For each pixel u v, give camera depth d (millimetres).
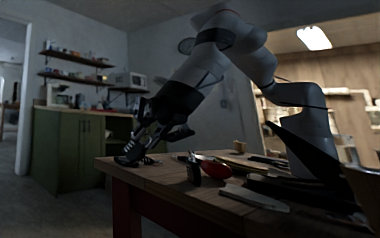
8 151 3168
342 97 3255
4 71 8911
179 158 640
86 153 1951
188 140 2506
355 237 270
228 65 382
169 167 547
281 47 3630
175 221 415
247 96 2095
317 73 3509
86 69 2963
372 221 241
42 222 1350
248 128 2048
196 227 383
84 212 1533
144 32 3327
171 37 2915
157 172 487
